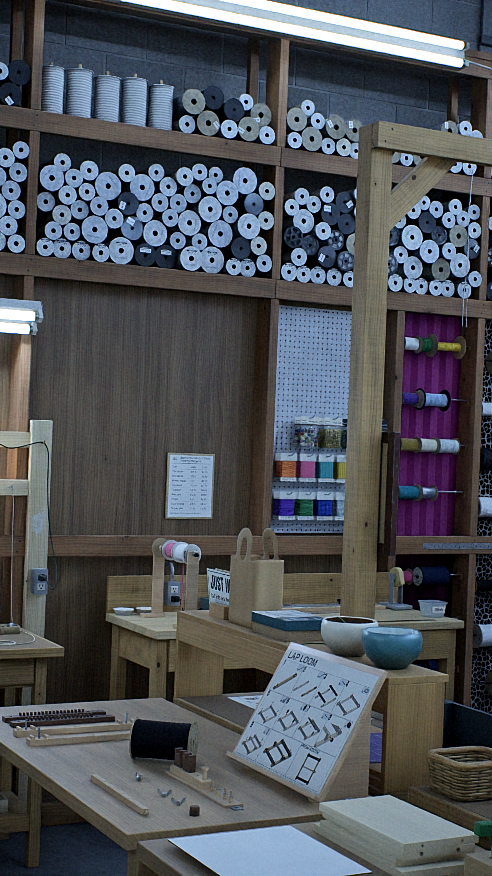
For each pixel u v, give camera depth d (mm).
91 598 5962
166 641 5414
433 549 6636
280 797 3103
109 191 5831
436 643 6002
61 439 5886
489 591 6888
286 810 2997
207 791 3108
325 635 3469
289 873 2510
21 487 5644
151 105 5974
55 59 6229
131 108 5900
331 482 6485
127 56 6395
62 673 5905
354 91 6971
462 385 6837
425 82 7174
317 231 6290
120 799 3024
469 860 2482
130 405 6032
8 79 5652
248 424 6306
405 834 2627
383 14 7045
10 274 5647
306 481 6303
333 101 6916
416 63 6545
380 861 2613
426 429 6764
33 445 5649
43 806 5734
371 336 4614
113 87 5853
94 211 5784
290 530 6385
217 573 4137
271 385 6207
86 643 5954
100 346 5963
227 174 6218
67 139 6262
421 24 7155
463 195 7298
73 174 5746
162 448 6107
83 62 6292
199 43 6564
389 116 7072
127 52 6392
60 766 3309
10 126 5621
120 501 6018
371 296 4612
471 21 7305
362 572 4613
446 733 3633
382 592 6479
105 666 5997
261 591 3897
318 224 6291
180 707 4082
